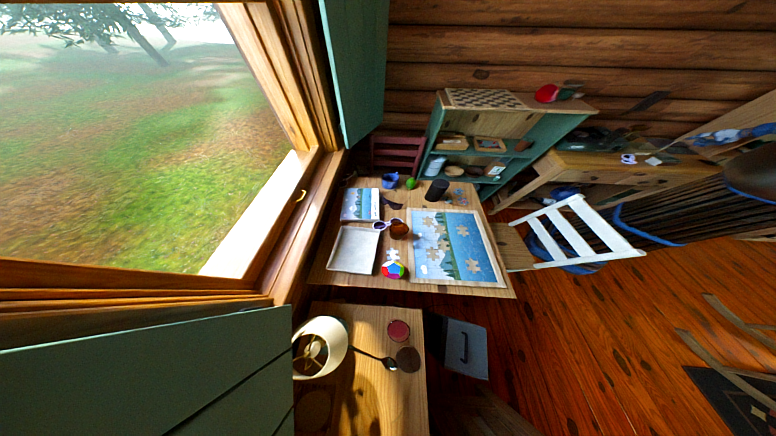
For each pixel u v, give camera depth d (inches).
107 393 4.86
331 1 17.68
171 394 6.19
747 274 52.64
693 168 38.39
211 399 7.42
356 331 24.89
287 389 12.52
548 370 38.50
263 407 9.96
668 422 33.84
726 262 55.05
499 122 46.13
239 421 8.33
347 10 19.76
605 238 26.83
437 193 31.58
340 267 25.95
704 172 38.03
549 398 35.77
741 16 27.84
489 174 56.44
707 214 29.03
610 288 49.73
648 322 44.47
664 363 39.41
